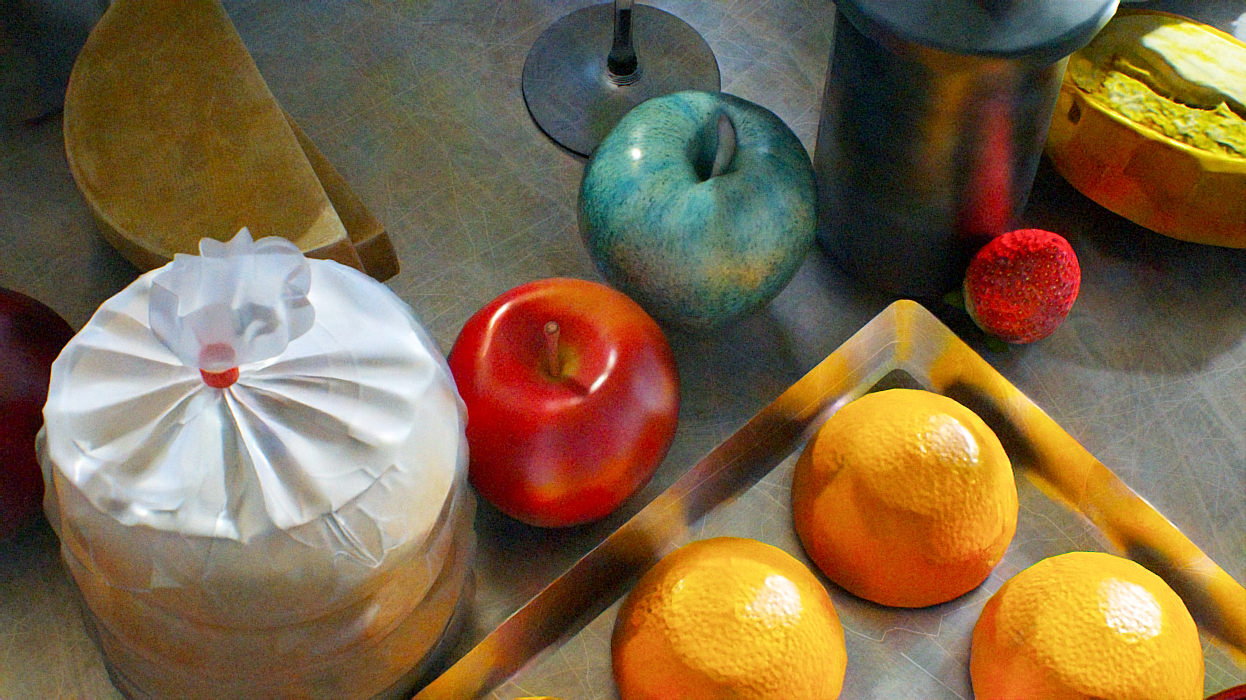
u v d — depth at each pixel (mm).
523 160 854
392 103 866
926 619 764
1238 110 804
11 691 747
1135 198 811
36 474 733
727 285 757
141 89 768
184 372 640
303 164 744
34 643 756
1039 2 697
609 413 726
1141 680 716
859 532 749
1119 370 814
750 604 724
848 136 773
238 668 667
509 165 853
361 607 668
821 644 729
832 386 796
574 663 755
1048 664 719
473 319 749
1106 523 777
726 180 749
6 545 773
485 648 735
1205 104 804
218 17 777
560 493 731
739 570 732
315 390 637
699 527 779
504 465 729
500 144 857
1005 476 761
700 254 748
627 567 766
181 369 640
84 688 748
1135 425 803
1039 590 734
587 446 725
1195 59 807
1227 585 750
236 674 670
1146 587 734
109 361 647
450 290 825
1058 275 777
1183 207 804
